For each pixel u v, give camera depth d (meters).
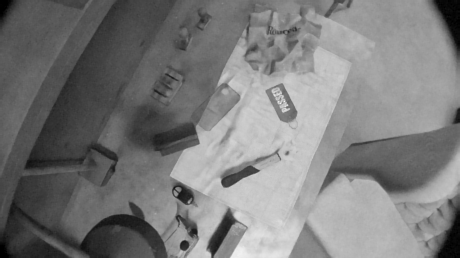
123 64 0.601
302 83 0.666
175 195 0.616
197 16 0.697
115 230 0.266
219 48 0.683
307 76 0.668
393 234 1.009
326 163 0.640
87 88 0.506
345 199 1.031
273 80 0.667
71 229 0.620
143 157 0.645
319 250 1.457
